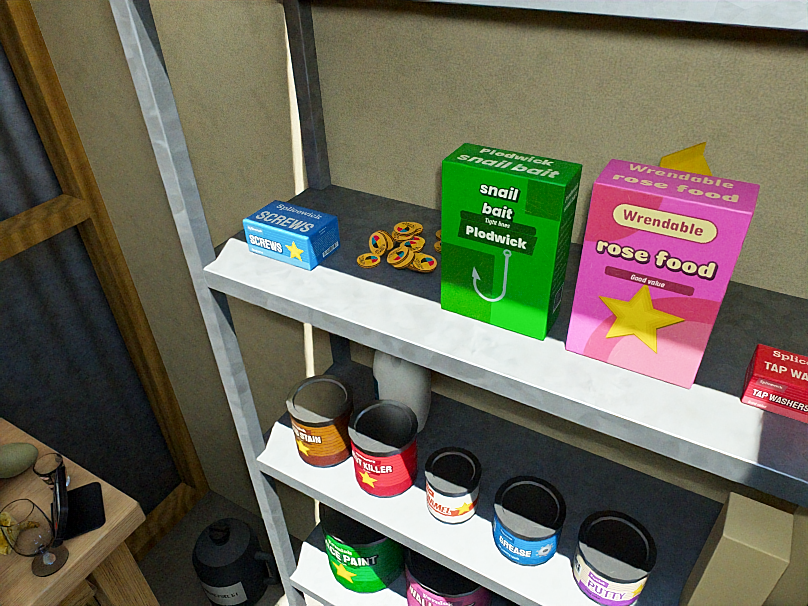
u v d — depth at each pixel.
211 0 0.936
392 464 0.923
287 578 1.284
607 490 0.972
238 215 1.190
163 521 1.943
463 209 0.622
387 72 0.846
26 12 1.160
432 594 1.072
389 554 1.194
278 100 0.976
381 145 0.920
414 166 0.910
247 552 1.653
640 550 0.807
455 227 0.640
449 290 0.694
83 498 1.030
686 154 0.625
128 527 1.021
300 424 0.968
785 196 0.674
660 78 0.674
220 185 1.169
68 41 1.167
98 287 1.567
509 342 0.664
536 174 0.570
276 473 1.033
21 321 1.426
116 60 1.126
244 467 1.842
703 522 0.921
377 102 0.882
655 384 0.606
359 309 0.721
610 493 0.968
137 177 1.297
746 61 0.624
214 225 1.249
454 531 0.921
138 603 1.166
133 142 1.236
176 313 1.535
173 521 1.967
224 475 1.958
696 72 0.652
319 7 0.845
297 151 1.016
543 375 0.621
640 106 0.700
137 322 1.607
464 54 0.775
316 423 0.952
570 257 0.801
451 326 0.690
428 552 0.910
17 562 0.942
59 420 1.578
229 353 0.901
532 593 0.840
